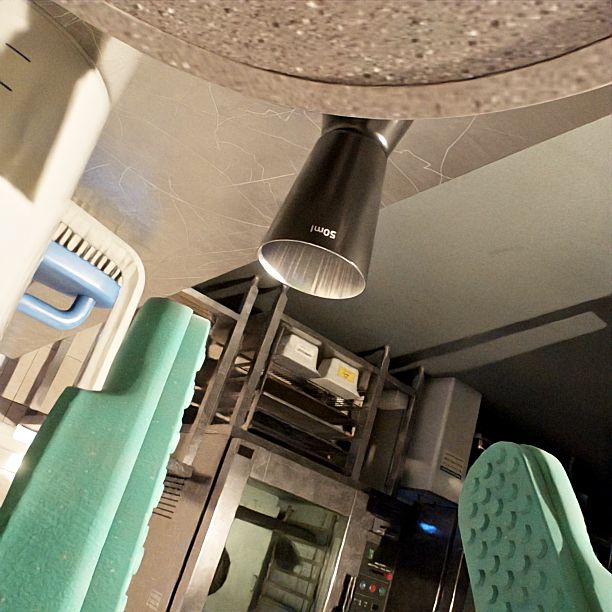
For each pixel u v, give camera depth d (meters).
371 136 0.232
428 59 0.166
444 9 0.150
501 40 0.153
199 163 0.342
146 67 0.282
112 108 0.320
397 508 2.659
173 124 0.316
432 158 0.278
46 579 0.053
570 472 3.552
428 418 3.001
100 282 0.470
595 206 1.566
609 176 1.454
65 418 0.068
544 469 0.102
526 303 2.129
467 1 0.146
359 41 0.168
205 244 0.436
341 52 0.173
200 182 0.361
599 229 1.644
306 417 2.772
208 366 3.158
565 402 2.852
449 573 2.807
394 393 2.936
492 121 0.246
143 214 0.424
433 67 0.168
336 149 0.224
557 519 0.094
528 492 0.098
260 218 0.377
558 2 0.138
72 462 0.064
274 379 2.565
